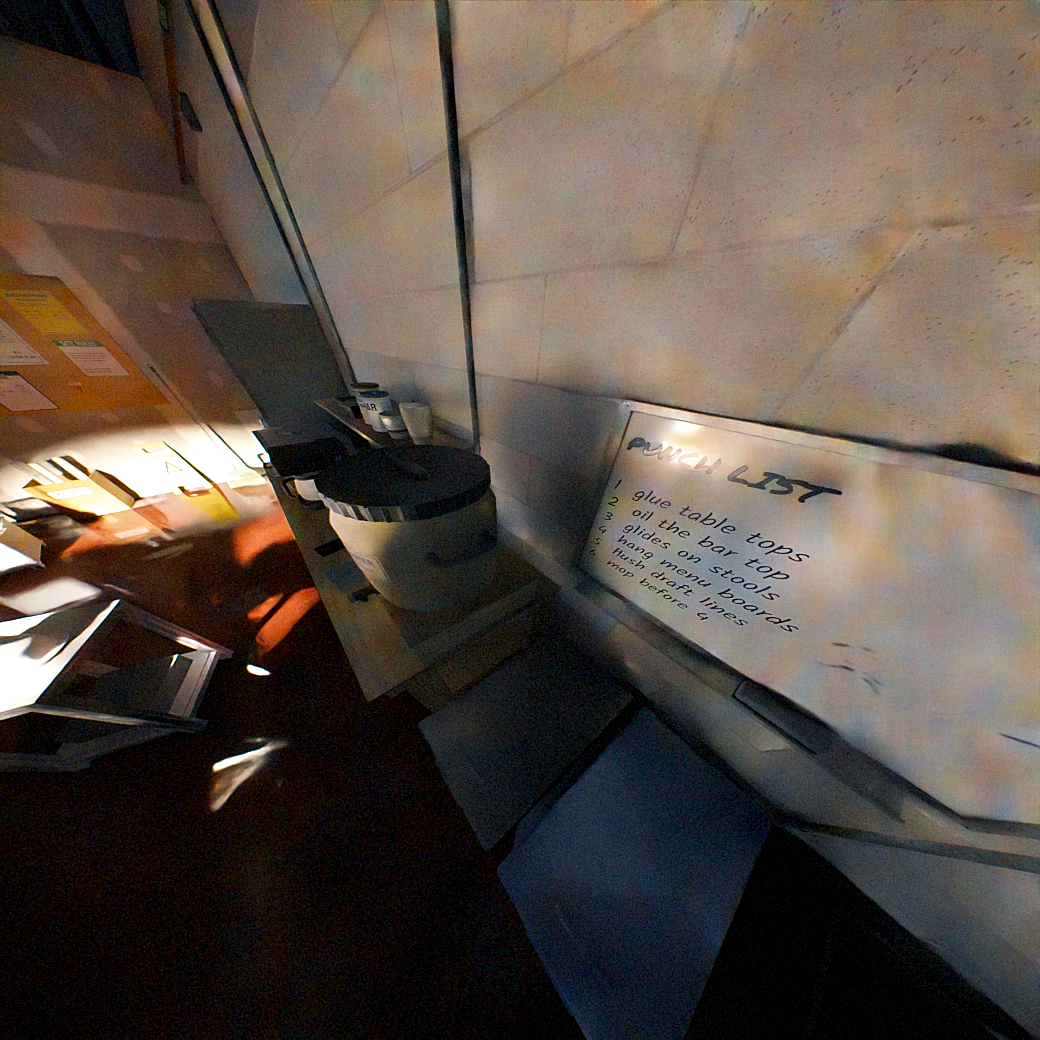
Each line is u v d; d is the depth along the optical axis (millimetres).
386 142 566
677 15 254
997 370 227
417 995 746
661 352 394
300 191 923
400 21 432
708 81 260
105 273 1974
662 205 322
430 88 449
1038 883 376
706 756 808
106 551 2137
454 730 752
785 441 331
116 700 1117
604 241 379
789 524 373
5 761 914
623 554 632
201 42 871
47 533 2299
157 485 2817
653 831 608
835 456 311
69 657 868
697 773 690
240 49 777
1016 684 295
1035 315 207
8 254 1754
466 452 601
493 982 763
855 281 255
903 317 246
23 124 1568
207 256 2167
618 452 511
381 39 468
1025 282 204
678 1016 444
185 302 2240
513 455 775
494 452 839
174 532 2347
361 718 1268
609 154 333
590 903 529
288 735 1209
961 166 201
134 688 1155
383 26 455
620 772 688
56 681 819
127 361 2245
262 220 1328
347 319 1163
